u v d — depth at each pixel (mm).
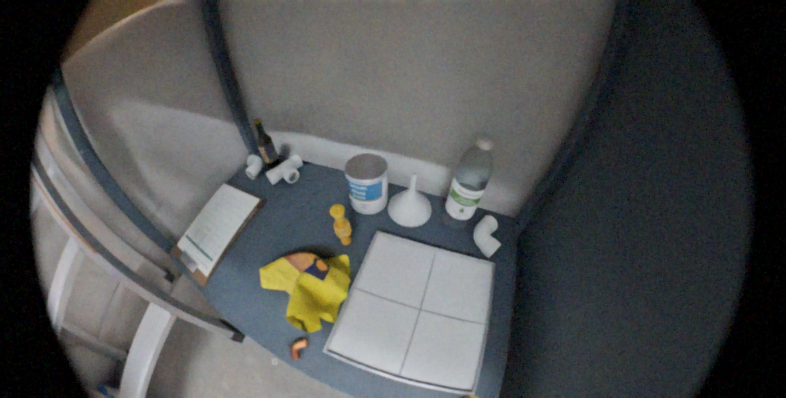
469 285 423
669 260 84
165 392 209
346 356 328
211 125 566
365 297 404
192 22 305
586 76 266
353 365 325
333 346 333
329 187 633
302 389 379
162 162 408
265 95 592
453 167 573
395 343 344
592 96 251
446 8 292
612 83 202
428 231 540
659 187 117
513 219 570
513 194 560
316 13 358
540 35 260
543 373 220
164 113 365
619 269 165
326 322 380
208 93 503
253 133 763
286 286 400
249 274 431
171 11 210
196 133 513
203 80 461
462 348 334
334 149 680
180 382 269
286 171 614
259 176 662
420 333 357
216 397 289
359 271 436
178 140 449
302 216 557
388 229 541
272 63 491
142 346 159
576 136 311
